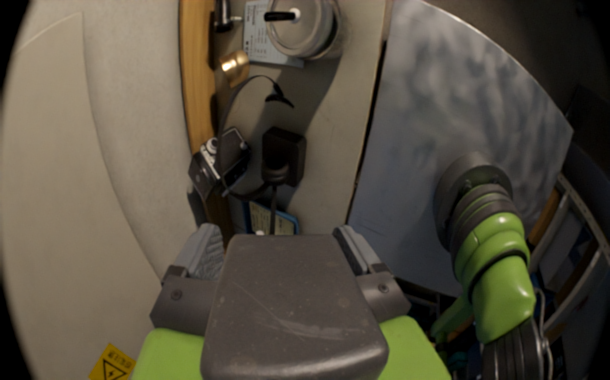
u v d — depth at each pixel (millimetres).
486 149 228
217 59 365
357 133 323
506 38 466
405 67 246
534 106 139
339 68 285
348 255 104
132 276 186
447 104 238
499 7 408
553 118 113
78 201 93
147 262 216
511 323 89
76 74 61
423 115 265
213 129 442
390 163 328
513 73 148
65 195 73
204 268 81
